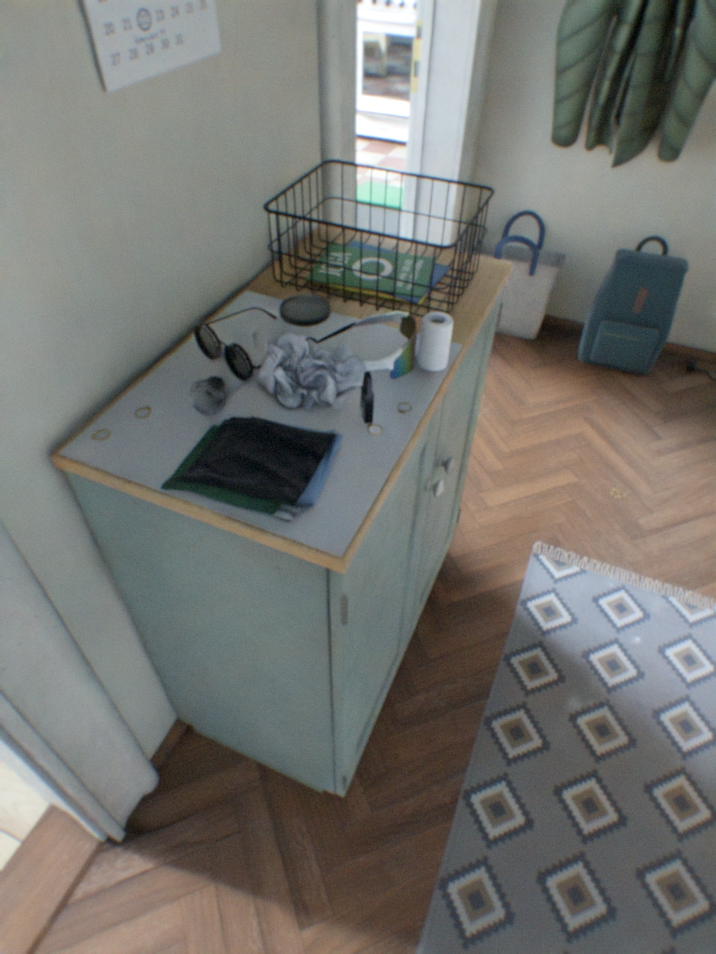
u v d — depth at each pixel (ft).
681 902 3.969
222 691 3.718
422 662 5.115
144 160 2.646
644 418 7.419
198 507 2.362
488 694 4.932
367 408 2.645
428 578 5.111
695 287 7.807
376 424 2.697
